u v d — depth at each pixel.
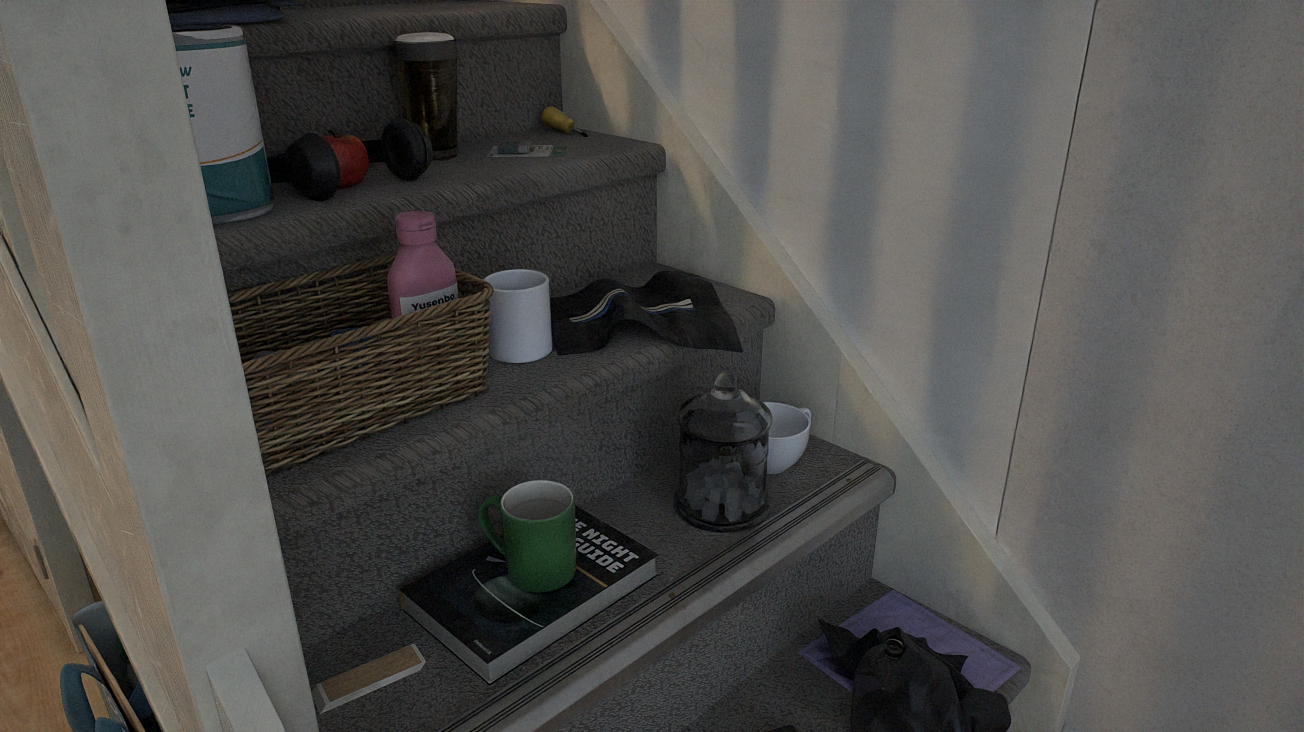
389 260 1.093
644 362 1.146
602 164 1.300
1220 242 0.909
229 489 0.677
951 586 1.238
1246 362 0.924
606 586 0.976
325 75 1.225
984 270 1.100
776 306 1.316
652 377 1.197
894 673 1.004
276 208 1.052
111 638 1.187
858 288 1.241
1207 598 1.023
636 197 1.394
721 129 1.332
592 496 1.182
